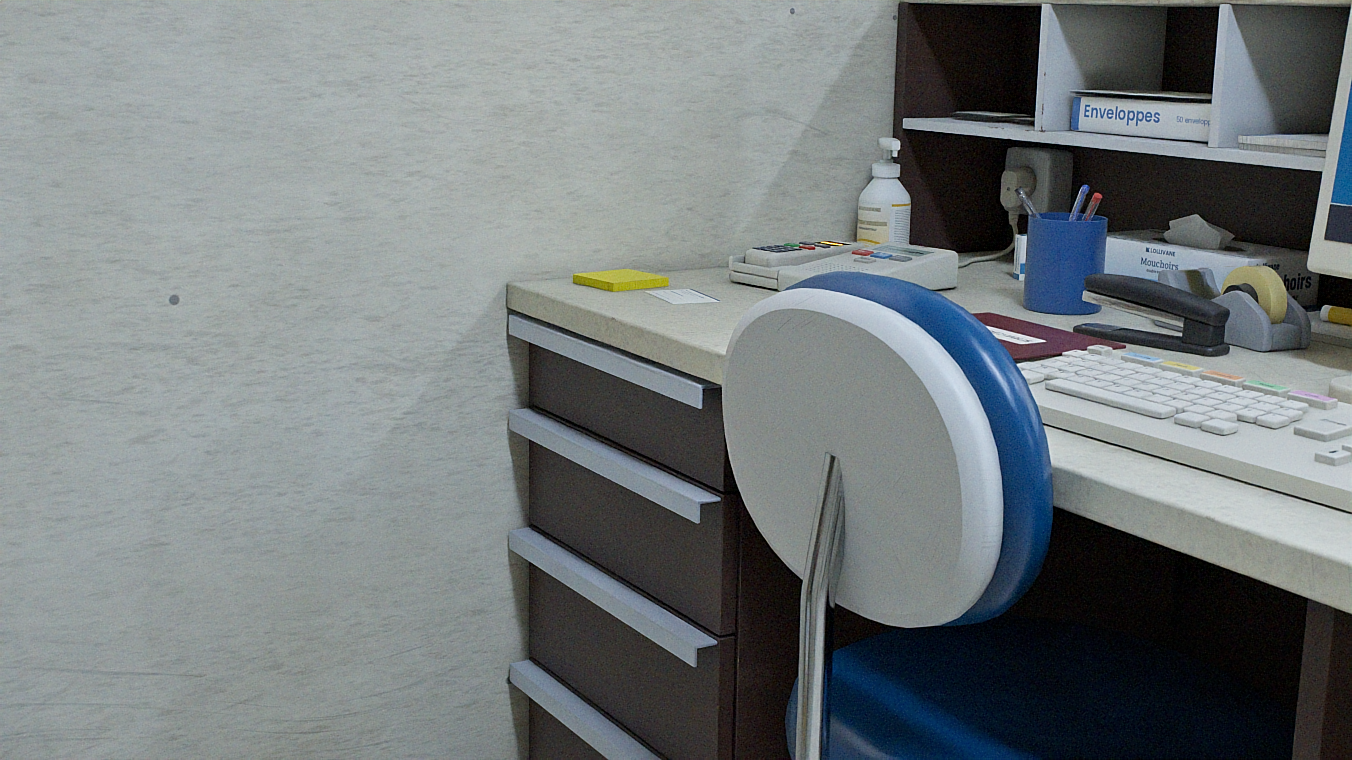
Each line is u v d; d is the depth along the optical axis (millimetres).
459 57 1794
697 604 1618
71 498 1675
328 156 1742
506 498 1922
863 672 1413
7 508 1645
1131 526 1079
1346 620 988
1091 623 1835
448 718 1938
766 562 1595
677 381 1561
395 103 1768
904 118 2076
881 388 1136
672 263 1975
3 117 1577
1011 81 2154
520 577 1951
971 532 1085
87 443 1673
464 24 1790
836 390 1183
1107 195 2039
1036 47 2122
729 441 1326
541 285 1846
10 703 1682
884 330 1125
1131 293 1557
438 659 1917
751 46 1975
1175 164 1943
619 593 1717
